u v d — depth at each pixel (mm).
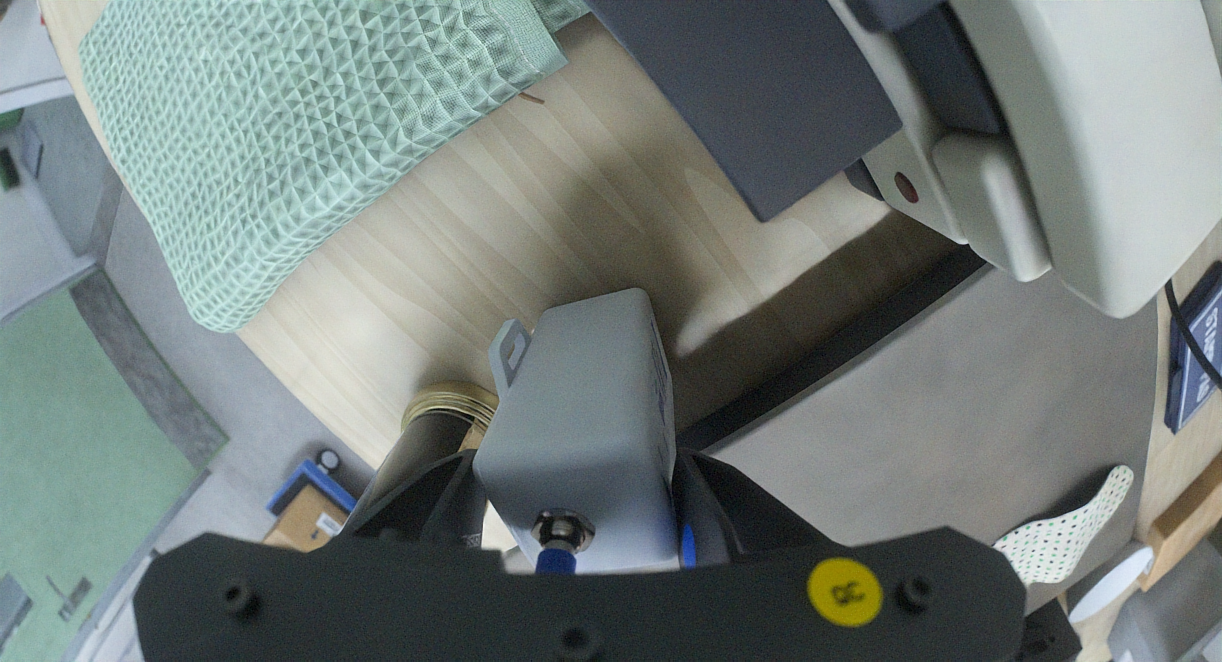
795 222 155
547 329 154
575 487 98
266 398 1404
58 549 659
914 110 72
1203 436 191
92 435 957
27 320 792
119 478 1002
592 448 95
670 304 173
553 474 97
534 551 110
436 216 162
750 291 169
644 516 101
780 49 70
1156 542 231
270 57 117
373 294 179
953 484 150
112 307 1194
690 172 150
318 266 174
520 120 145
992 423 136
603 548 108
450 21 106
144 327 1317
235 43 113
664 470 117
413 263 171
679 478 113
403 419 196
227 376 1378
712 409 194
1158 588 282
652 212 158
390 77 114
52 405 829
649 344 137
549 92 141
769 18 68
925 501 154
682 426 199
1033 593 197
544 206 159
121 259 1176
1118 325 113
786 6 66
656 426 120
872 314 155
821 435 141
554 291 174
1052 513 160
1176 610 235
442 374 194
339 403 208
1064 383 126
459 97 118
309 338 191
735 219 157
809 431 140
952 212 81
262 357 199
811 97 74
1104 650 427
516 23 106
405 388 200
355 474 1532
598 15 70
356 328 187
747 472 149
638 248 164
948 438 139
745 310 172
